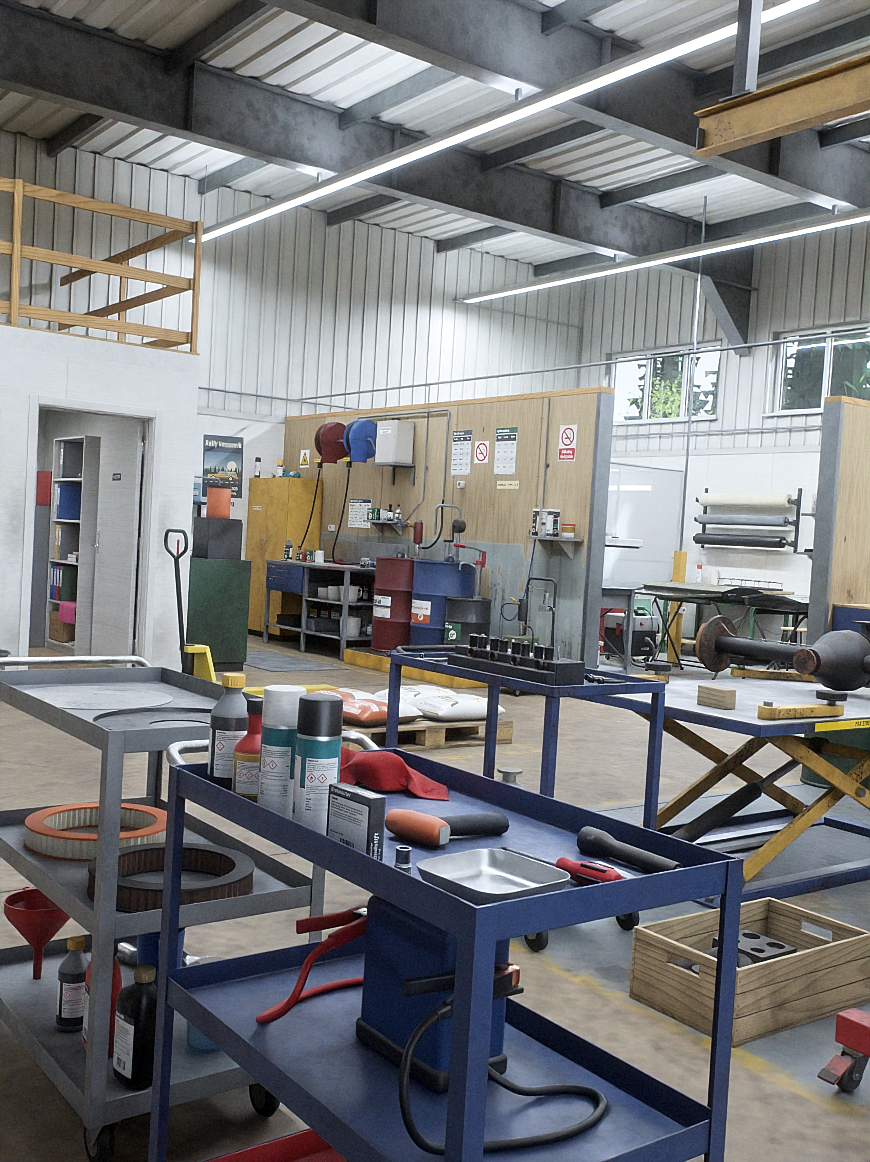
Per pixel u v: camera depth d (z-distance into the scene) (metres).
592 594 9.476
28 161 11.631
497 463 10.411
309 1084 1.626
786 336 13.660
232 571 9.738
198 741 1.996
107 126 11.206
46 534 10.738
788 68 8.936
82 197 8.779
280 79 9.726
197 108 9.573
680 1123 1.580
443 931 1.628
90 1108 2.128
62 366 8.711
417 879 1.338
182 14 8.653
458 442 10.876
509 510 10.267
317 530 12.805
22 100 10.684
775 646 5.263
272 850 4.462
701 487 14.455
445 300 14.805
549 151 10.657
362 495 12.184
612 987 3.282
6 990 2.715
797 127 5.276
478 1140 1.269
